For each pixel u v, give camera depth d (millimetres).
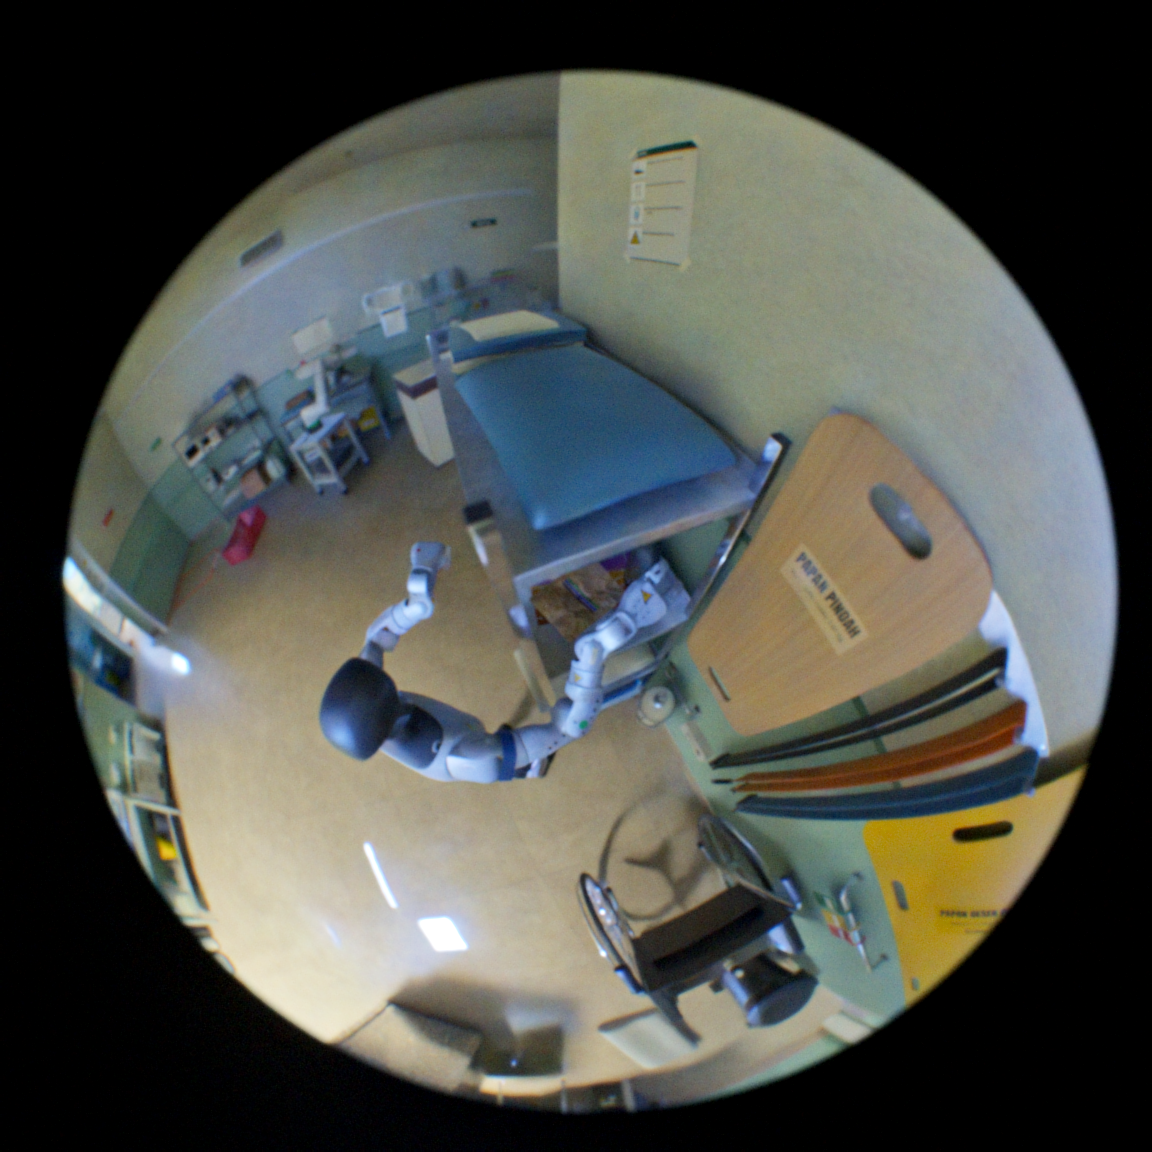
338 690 320
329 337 1884
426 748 458
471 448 495
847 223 99
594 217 423
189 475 1649
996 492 130
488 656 1717
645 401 403
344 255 1218
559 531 400
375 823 1182
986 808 112
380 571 1988
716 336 406
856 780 365
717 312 372
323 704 312
